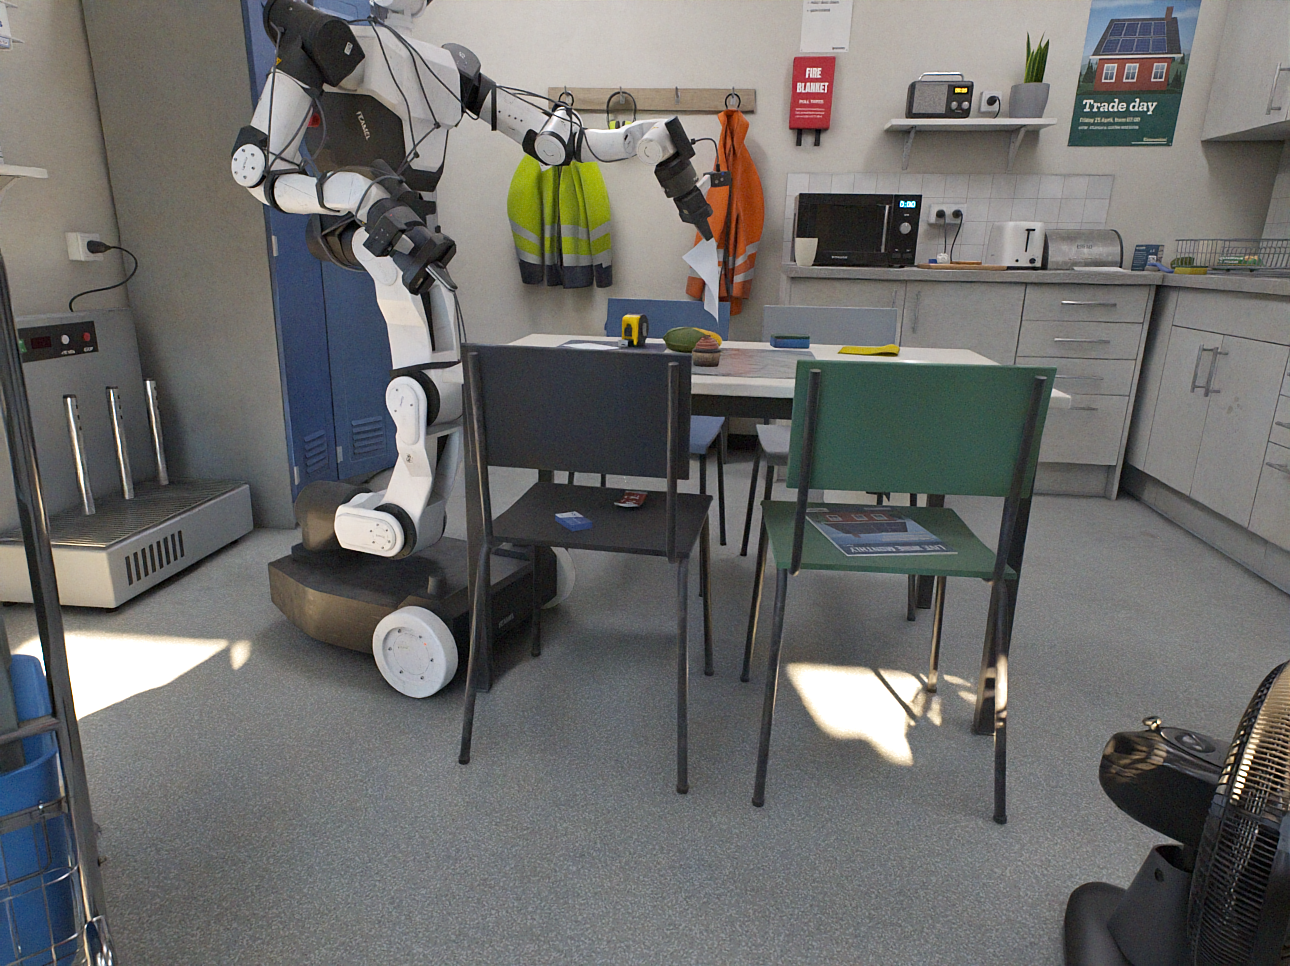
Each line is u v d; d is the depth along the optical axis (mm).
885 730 1808
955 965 1228
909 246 3493
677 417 1413
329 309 3045
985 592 2554
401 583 2070
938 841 1478
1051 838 1497
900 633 2265
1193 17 3576
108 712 1811
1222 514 2862
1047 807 1579
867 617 2357
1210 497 2937
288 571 2128
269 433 2852
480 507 1792
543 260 4129
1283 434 2579
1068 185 3782
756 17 3751
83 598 2230
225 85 2570
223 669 1993
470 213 4109
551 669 2024
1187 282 3092
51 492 2408
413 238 1527
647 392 1420
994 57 3691
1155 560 2866
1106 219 3809
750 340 4119
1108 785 1156
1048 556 2873
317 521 2171
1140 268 3697
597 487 1921
